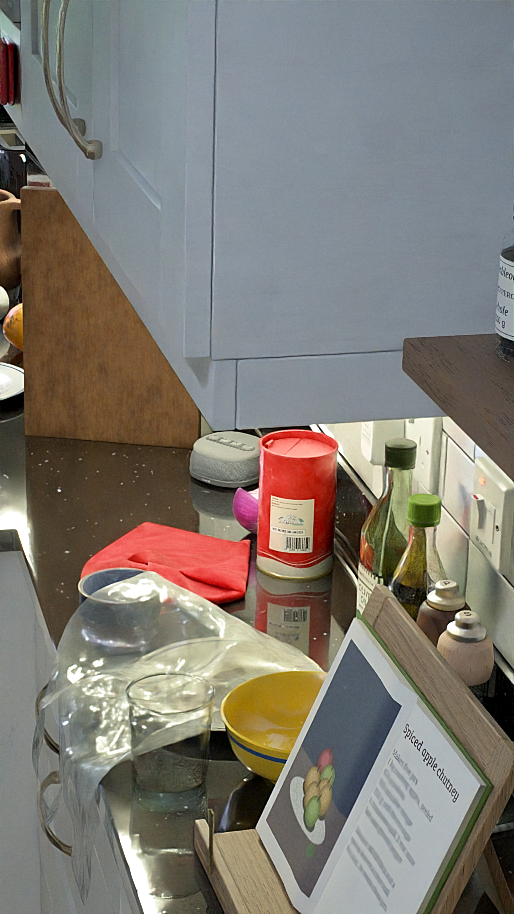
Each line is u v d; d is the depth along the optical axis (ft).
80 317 8.310
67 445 8.444
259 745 5.578
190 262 4.455
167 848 5.446
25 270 8.277
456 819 4.515
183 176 4.401
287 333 4.570
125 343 8.317
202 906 5.183
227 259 4.468
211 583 7.073
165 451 8.406
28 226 8.205
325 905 4.932
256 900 5.145
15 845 8.165
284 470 7.031
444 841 4.533
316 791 5.181
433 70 4.427
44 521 7.640
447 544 6.326
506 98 4.494
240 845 5.397
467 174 4.538
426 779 4.689
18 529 7.558
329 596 7.050
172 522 7.664
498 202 4.582
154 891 5.244
